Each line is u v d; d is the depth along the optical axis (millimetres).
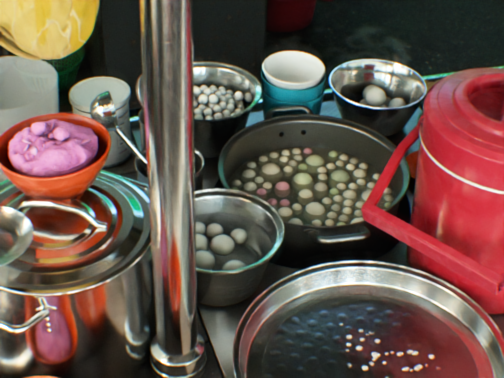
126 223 1037
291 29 3597
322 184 1407
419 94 1557
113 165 1461
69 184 1014
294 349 1120
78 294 965
